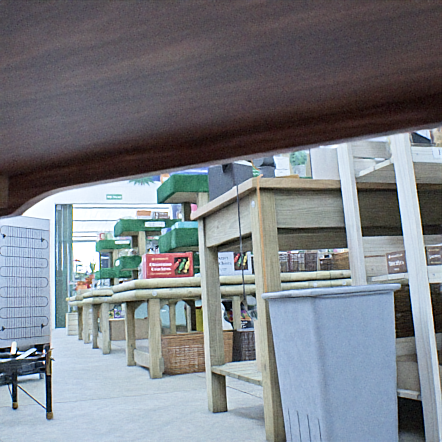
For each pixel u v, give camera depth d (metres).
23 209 0.756
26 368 3.768
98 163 0.702
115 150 0.674
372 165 2.048
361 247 1.887
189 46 0.411
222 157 0.627
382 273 1.951
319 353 1.449
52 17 0.356
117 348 6.200
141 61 0.432
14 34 0.374
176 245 3.970
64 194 13.127
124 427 2.116
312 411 1.474
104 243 7.806
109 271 7.736
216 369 2.285
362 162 2.035
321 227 2.008
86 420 2.275
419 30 0.404
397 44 0.426
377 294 1.531
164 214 6.273
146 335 7.797
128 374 3.793
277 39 0.408
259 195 1.869
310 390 1.484
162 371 3.514
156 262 3.717
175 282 3.667
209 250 2.482
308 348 1.492
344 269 4.329
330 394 1.426
